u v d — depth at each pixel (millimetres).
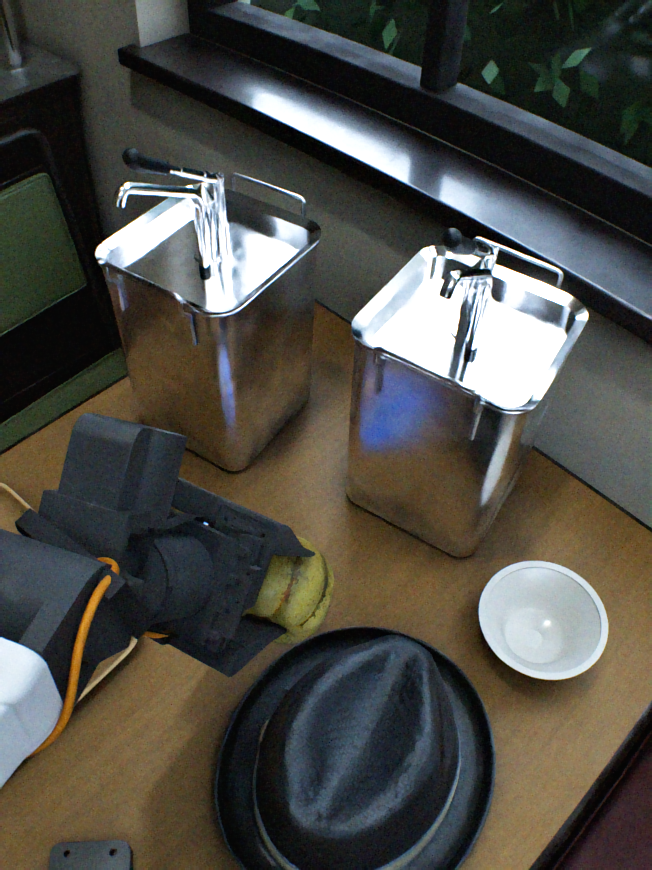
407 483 739
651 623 741
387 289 686
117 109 1277
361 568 776
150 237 762
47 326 1592
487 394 629
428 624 736
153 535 412
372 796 516
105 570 322
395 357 602
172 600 424
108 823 595
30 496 817
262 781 568
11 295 1161
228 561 465
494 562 786
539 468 873
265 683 680
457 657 713
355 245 1020
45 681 287
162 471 387
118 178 1421
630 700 685
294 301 758
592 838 853
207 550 471
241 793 618
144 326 734
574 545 803
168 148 1227
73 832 588
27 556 315
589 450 908
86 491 362
